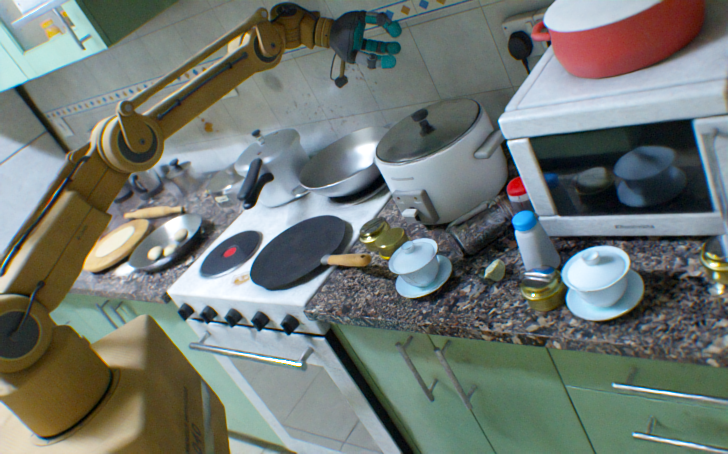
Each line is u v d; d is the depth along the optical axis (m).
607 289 0.987
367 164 1.823
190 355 2.124
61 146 3.032
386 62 1.351
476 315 1.167
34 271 1.058
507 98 1.573
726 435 1.045
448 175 1.349
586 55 1.027
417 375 1.351
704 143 0.894
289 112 2.022
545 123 1.060
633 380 1.076
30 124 2.871
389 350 1.430
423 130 1.404
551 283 1.072
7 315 1.013
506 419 1.363
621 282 0.993
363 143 1.845
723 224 1.011
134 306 2.100
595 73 1.044
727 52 0.940
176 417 1.141
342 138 1.861
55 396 1.055
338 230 1.604
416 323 1.228
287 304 1.487
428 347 1.339
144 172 2.501
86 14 1.681
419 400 1.507
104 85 2.477
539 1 1.375
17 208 2.826
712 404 1.016
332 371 1.576
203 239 1.992
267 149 1.851
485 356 1.254
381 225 1.471
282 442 2.209
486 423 1.416
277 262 1.626
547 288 1.073
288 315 1.508
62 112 2.790
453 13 1.500
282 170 1.847
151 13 1.811
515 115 1.090
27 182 2.857
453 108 1.430
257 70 1.330
